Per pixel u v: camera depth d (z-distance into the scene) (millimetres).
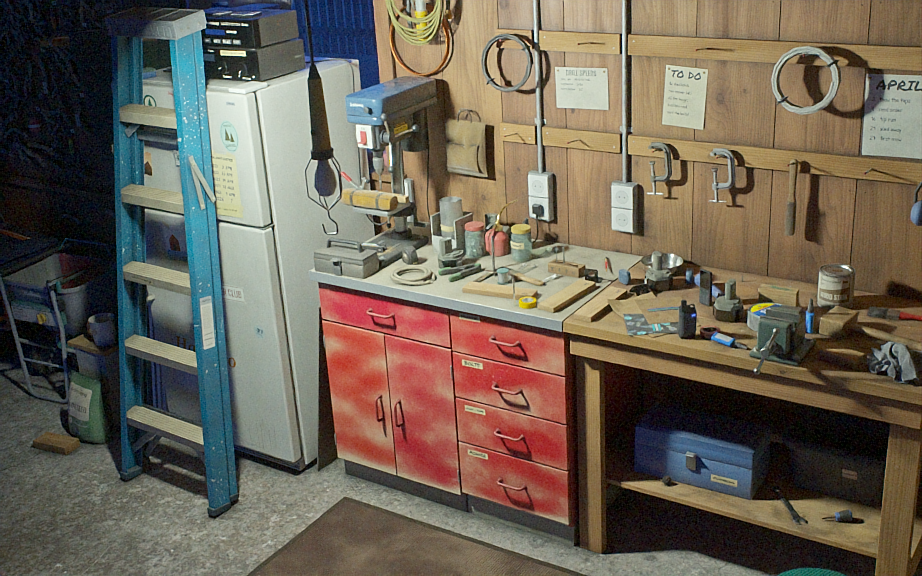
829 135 3570
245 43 4061
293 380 4437
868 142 3504
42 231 6180
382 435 4297
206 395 4186
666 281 3766
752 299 3674
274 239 4209
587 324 3567
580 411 3771
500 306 3745
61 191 5876
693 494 3734
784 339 3169
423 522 4184
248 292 4288
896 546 3291
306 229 4333
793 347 3259
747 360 3277
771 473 3825
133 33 3987
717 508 3650
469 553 3986
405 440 4236
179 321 4590
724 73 3691
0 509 4456
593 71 3954
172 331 4639
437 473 4202
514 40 4016
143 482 4583
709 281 3604
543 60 4053
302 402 4485
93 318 4943
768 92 3631
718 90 3723
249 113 3966
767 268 3850
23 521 4364
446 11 4133
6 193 6244
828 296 3545
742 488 3680
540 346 3717
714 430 3750
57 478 4654
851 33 3423
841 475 3610
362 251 4079
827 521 3546
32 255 5586
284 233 4228
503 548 4002
